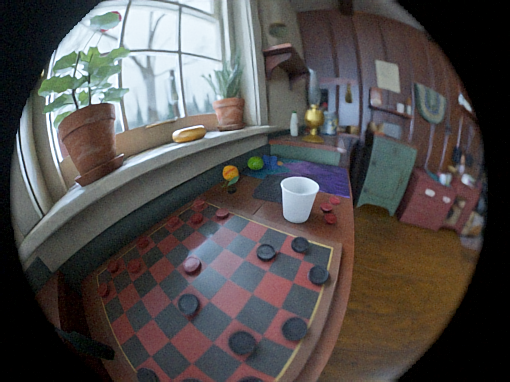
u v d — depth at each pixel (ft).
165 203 1.108
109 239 0.673
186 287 0.493
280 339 0.293
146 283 0.477
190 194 1.338
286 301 0.427
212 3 0.870
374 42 1.586
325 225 0.827
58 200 0.354
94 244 0.552
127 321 0.269
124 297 0.371
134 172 0.654
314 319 0.336
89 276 0.409
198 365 0.194
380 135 2.786
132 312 0.320
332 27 2.152
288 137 2.515
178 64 1.127
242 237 0.762
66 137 0.273
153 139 1.248
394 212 3.564
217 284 0.516
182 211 1.019
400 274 1.664
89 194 0.420
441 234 1.592
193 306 0.401
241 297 0.461
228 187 1.413
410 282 1.316
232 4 0.902
